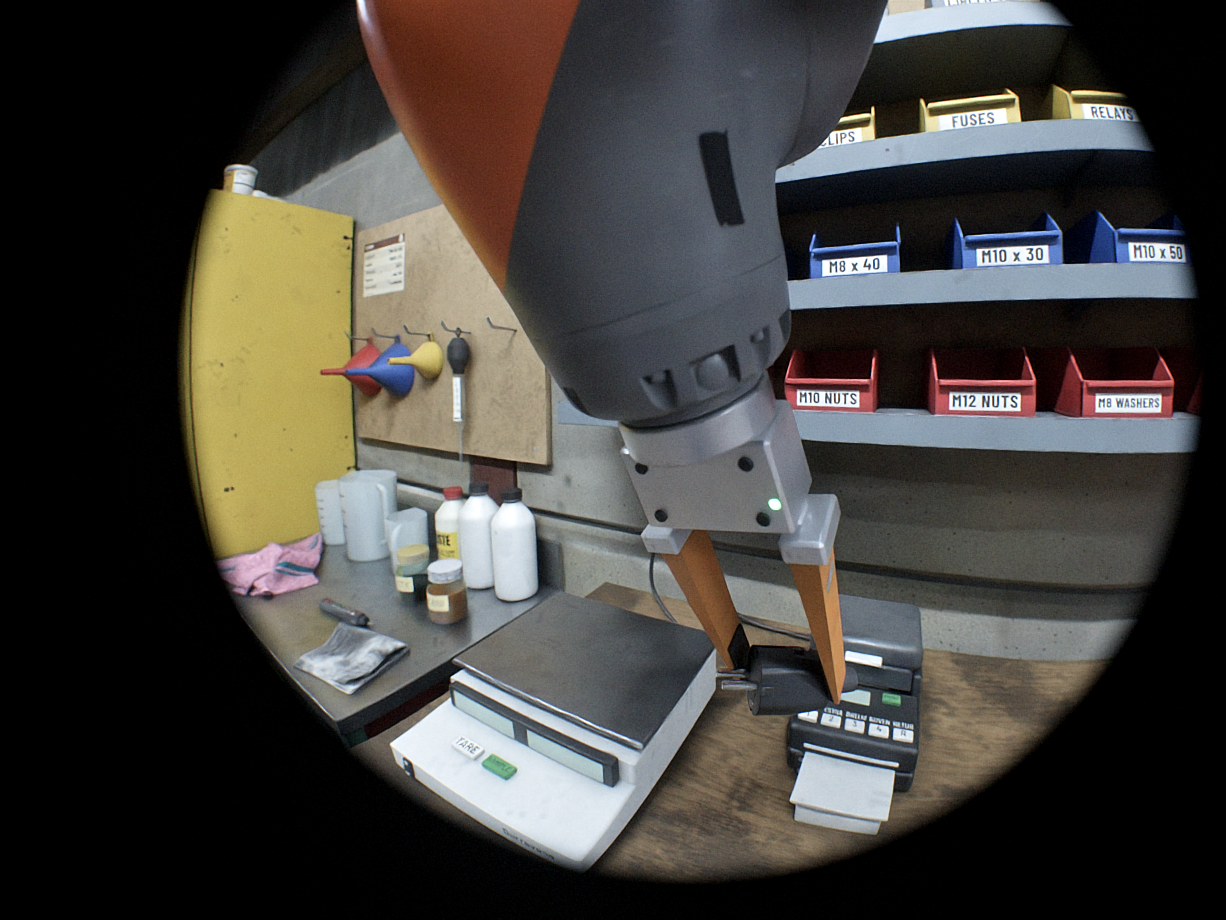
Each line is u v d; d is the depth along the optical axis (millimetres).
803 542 174
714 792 394
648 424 163
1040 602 562
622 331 129
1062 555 550
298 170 1880
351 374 997
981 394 443
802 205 642
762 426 168
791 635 668
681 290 126
